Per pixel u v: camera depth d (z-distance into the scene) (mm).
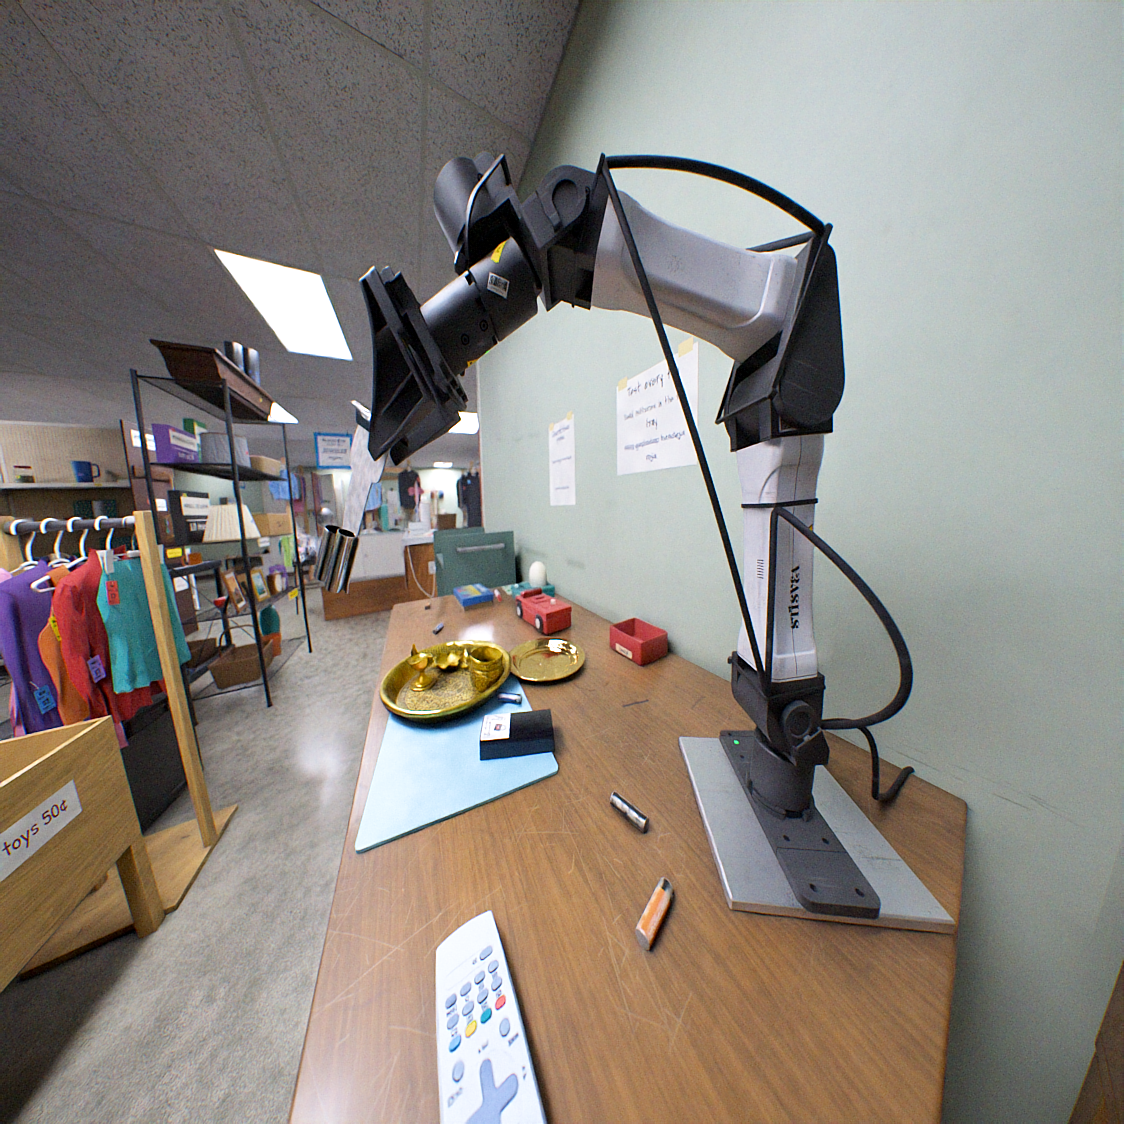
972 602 287
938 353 295
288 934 781
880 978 186
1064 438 232
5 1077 531
